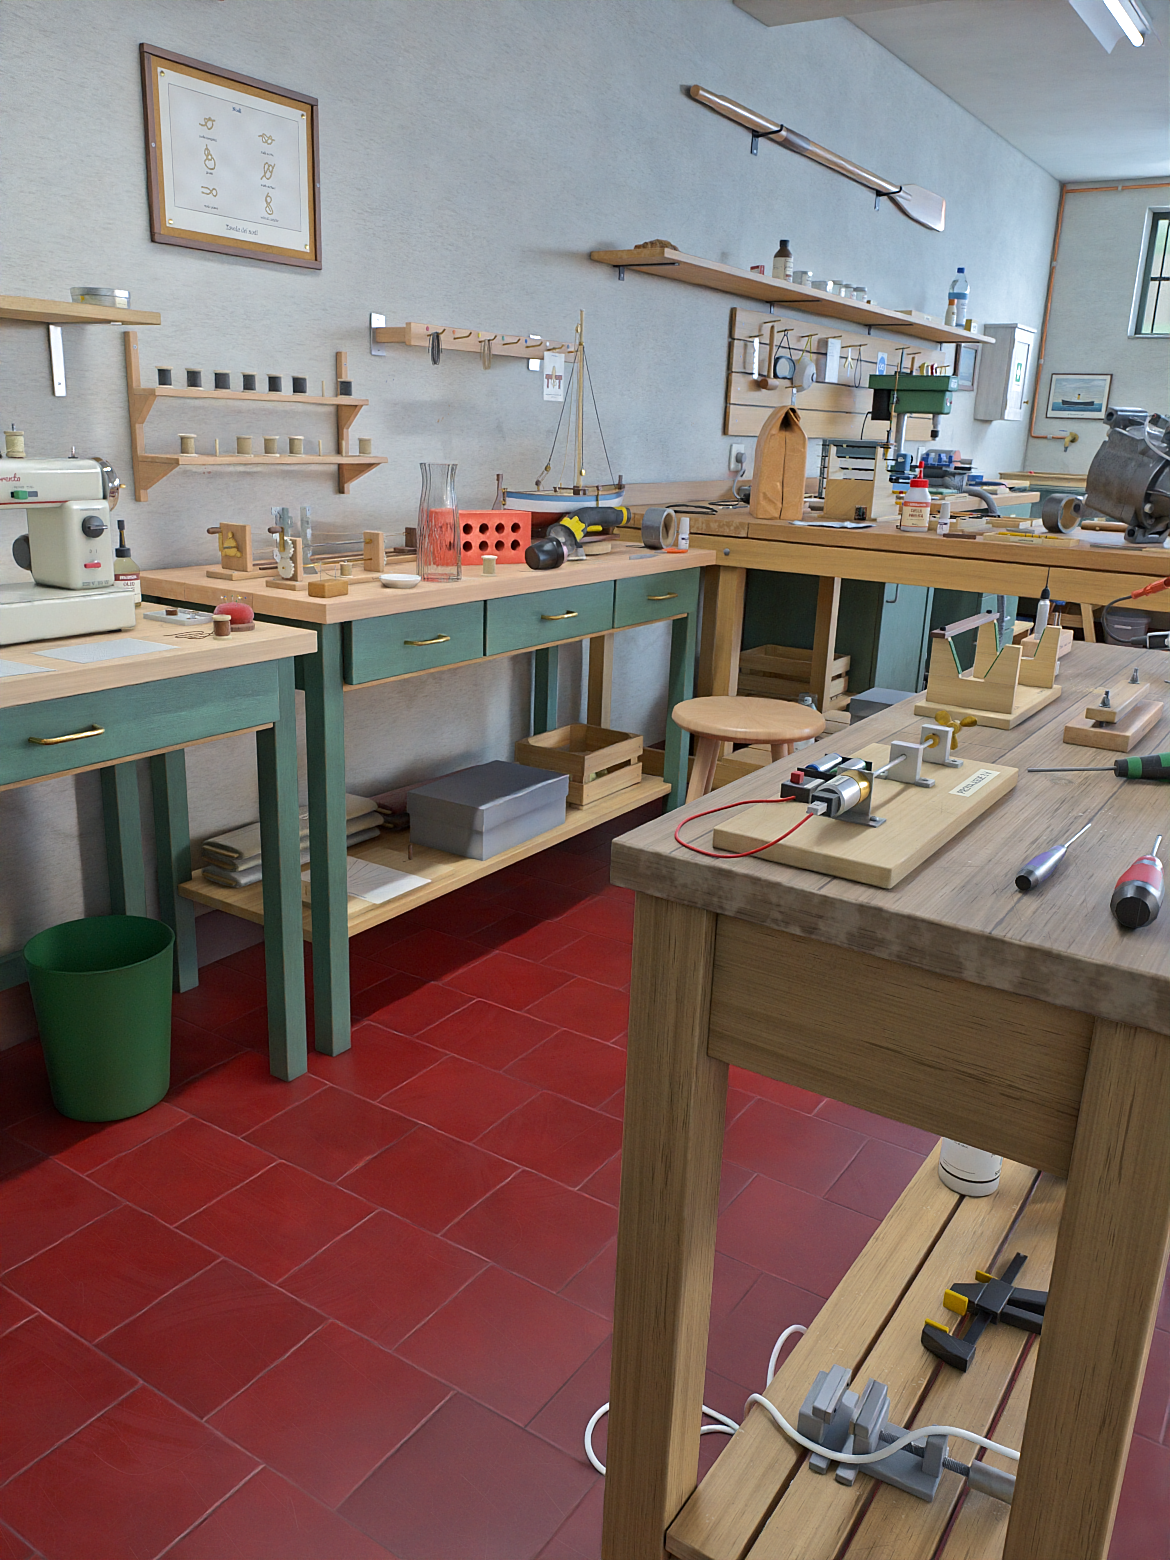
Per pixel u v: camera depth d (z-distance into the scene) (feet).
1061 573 8.679
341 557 7.724
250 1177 5.864
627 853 2.811
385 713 9.106
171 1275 5.182
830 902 2.550
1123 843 2.939
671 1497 3.330
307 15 7.339
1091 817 3.133
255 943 8.423
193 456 6.800
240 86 7.011
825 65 13.062
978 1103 2.590
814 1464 3.529
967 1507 3.433
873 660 13.160
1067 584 8.673
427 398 8.846
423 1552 3.965
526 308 9.602
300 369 7.807
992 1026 2.535
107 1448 4.312
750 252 12.454
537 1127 6.373
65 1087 6.196
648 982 2.941
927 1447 3.473
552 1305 5.095
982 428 20.130
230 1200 5.688
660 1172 3.052
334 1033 6.949
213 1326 4.904
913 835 2.781
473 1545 3.997
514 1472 4.280
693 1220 3.088
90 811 7.111
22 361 6.263
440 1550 3.974
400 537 8.883
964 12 12.922
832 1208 5.804
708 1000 2.908
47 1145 6.053
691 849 2.775
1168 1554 4.063
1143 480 8.963
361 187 7.948
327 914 6.736
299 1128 6.280
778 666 12.866
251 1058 6.939
